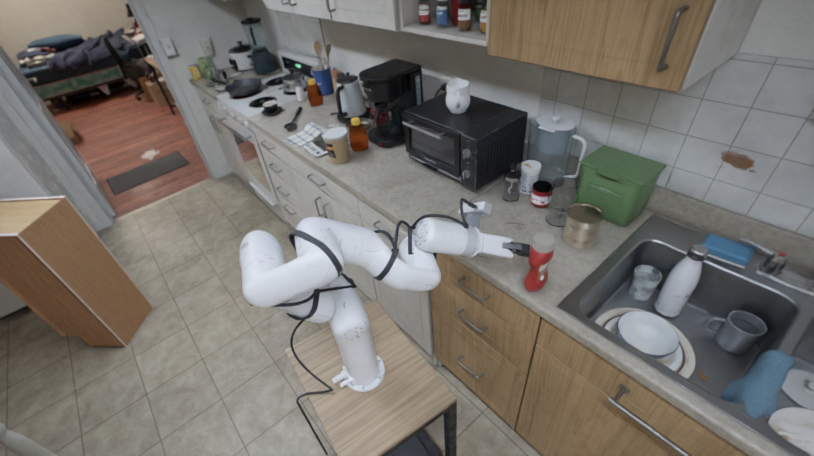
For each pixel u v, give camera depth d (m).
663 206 1.277
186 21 2.976
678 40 0.789
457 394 1.838
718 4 0.741
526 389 1.357
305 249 0.714
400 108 1.899
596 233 1.188
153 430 1.866
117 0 6.605
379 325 1.281
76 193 3.027
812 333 0.996
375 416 1.052
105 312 2.141
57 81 5.579
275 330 2.246
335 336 0.955
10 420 1.995
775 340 0.986
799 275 1.034
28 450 1.401
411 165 1.715
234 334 2.256
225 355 2.151
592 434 1.178
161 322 2.388
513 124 1.438
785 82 0.930
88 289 2.043
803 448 0.893
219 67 3.268
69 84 5.659
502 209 1.411
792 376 1.020
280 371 2.037
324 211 1.992
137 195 3.626
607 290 1.208
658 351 1.086
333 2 1.633
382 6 1.412
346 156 1.788
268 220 3.081
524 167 1.404
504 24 1.072
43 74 5.452
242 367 2.080
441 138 1.425
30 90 3.016
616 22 0.858
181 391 2.009
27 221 1.803
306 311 0.861
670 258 1.198
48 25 6.229
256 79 2.775
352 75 2.102
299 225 0.773
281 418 1.842
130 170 4.029
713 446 0.849
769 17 0.906
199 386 2.020
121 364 2.181
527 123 1.566
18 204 1.939
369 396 1.098
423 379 1.119
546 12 0.967
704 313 1.189
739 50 0.971
